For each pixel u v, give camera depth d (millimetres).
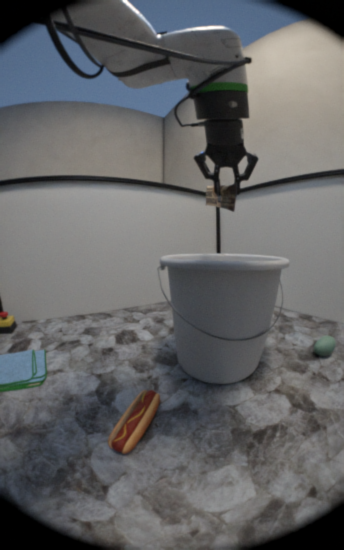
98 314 741
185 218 970
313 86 335
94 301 752
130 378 348
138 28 58
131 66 129
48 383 275
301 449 116
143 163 1657
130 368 386
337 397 184
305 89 385
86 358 406
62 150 1179
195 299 297
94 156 1369
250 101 714
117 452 155
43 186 557
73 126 1167
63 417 198
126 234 803
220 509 58
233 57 107
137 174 1643
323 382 244
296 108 495
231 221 1010
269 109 633
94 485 85
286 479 75
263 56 438
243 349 293
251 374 343
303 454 105
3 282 503
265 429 184
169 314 764
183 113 1339
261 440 164
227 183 1057
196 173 1318
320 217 548
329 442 100
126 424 194
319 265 580
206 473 123
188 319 318
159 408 262
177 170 1555
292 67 350
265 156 769
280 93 523
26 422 149
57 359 374
